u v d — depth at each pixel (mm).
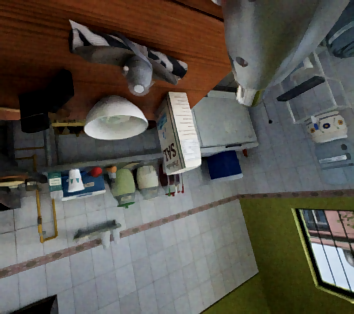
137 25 182
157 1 164
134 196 2041
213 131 1946
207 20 195
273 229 2297
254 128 2359
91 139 1977
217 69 289
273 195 2232
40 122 237
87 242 1725
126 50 181
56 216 1663
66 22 164
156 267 1962
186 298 2029
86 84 256
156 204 2138
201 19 192
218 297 2213
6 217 1504
